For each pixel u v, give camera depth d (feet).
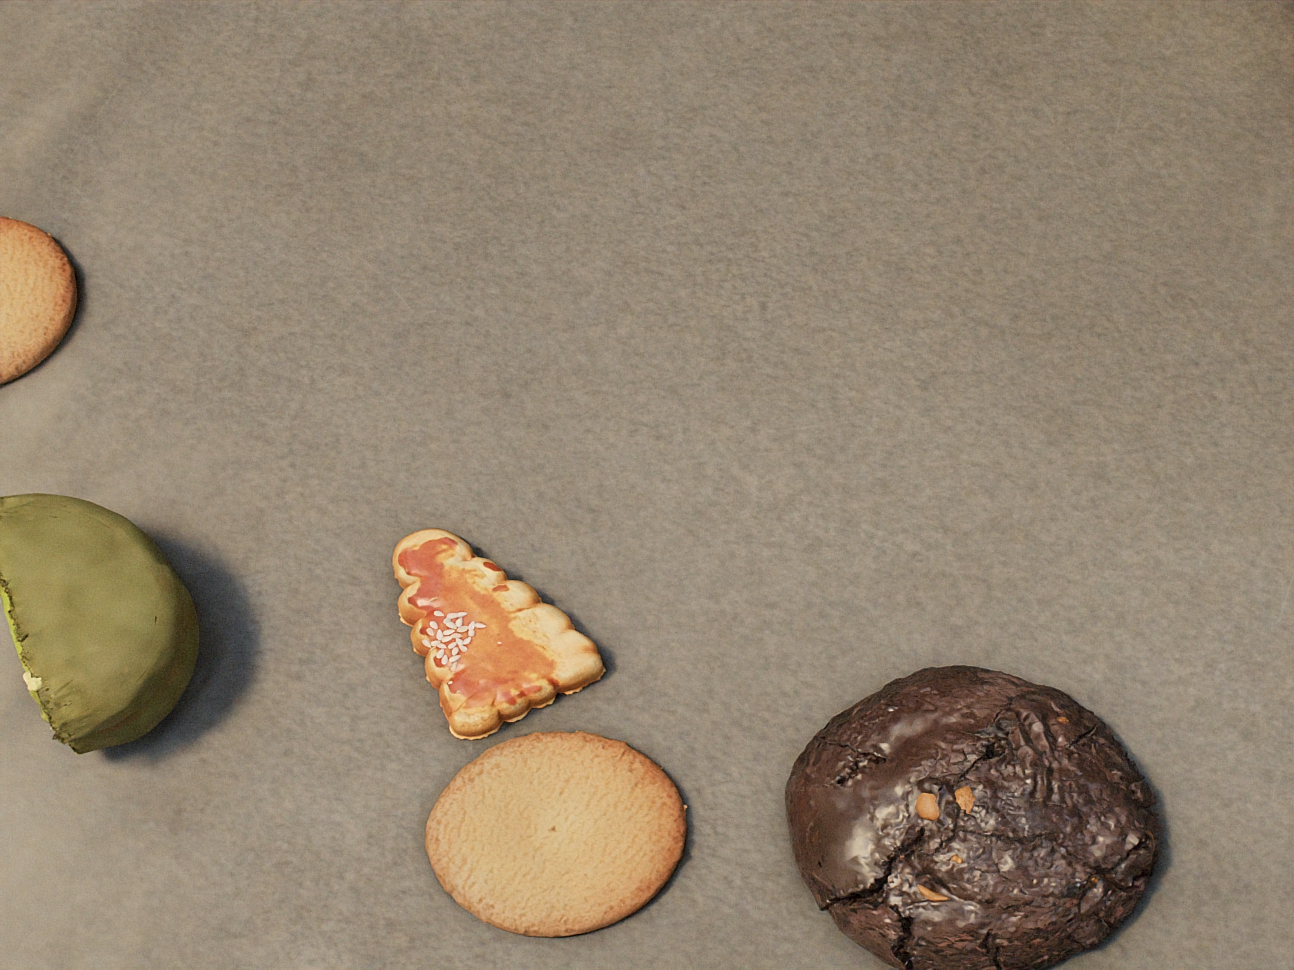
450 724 2.789
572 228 3.051
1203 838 2.744
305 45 3.161
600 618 2.864
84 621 2.679
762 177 3.068
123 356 3.008
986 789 2.677
